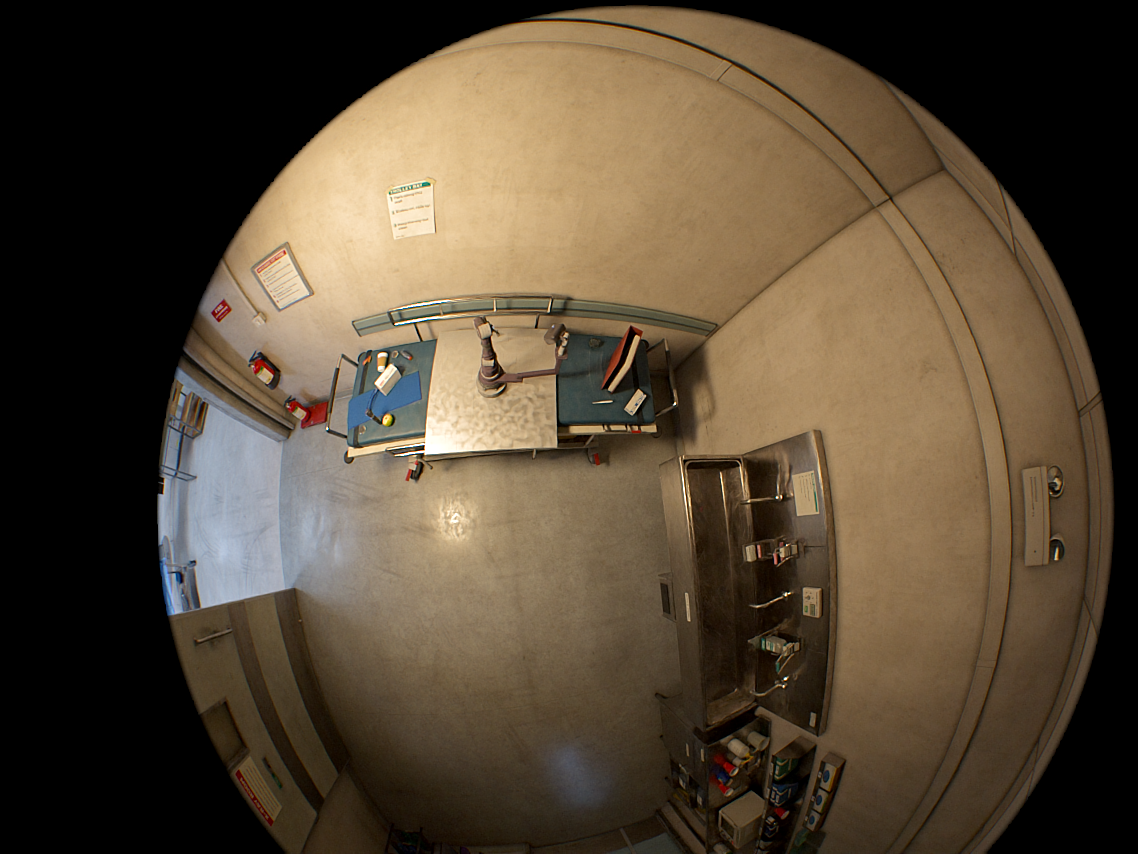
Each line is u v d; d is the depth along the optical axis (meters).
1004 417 0.426
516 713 1.988
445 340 1.300
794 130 0.365
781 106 0.255
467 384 1.349
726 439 2.081
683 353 2.300
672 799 2.419
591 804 2.095
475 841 1.544
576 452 2.364
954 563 0.707
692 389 2.394
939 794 0.394
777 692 1.608
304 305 0.595
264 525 1.139
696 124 0.445
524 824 1.805
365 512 1.671
